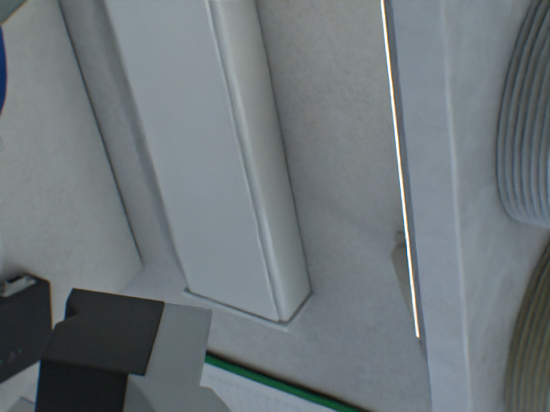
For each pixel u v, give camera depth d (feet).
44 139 2.693
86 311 0.343
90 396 0.318
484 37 1.316
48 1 2.591
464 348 1.548
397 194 2.405
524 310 1.722
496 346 1.662
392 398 2.913
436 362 1.603
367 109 2.293
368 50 2.188
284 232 2.603
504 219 1.548
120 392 0.317
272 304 2.693
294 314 2.753
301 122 2.430
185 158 2.513
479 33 1.299
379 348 2.804
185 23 2.226
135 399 0.309
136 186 2.948
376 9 2.111
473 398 1.627
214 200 2.553
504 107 1.420
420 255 1.473
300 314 2.764
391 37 1.395
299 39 2.274
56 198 2.783
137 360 0.322
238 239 2.599
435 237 1.435
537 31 1.410
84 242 2.920
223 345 3.222
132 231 3.102
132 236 3.096
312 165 2.500
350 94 2.292
